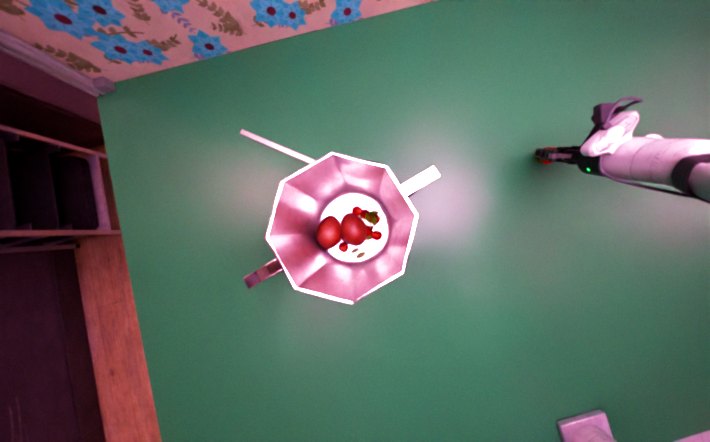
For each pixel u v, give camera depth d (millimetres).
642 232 557
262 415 532
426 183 309
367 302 548
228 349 542
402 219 401
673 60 587
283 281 553
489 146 574
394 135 577
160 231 563
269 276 301
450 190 566
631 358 536
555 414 528
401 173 570
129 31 485
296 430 529
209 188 570
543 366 536
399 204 355
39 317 1183
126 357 1338
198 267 556
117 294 1364
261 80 589
